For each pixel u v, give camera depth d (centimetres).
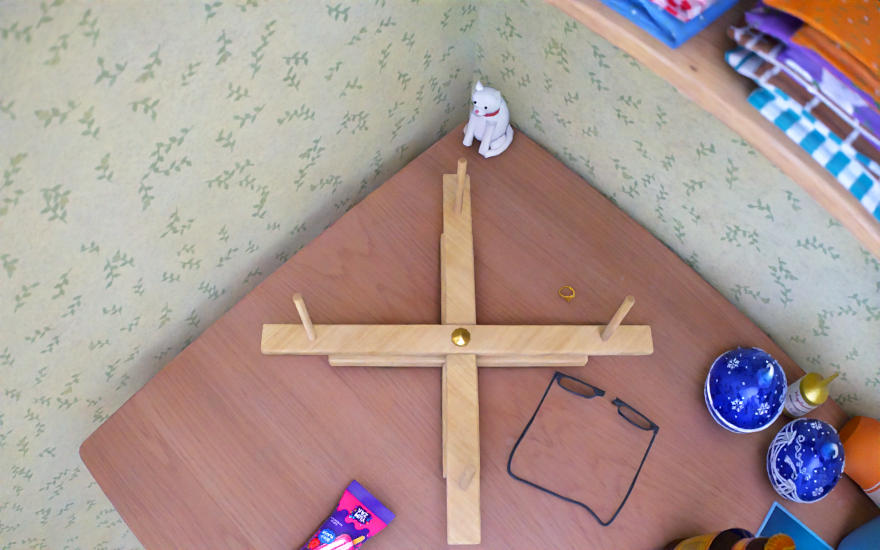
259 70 58.7
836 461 60.4
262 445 70.8
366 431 71.8
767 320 78.1
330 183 83.6
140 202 58.6
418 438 71.6
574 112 80.7
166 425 71.3
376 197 84.4
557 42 73.6
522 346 71.4
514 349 71.3
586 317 77.9
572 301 78.8
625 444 71.6
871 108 27.0
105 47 42.9
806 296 69.4
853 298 63.0
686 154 70.5
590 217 83.9
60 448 74.0
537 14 72.5
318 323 77.0
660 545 66.7
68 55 40.6
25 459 68.9
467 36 82.2
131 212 58.5
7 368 57.1
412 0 68.0
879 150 27.3
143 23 44.2
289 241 85.9
